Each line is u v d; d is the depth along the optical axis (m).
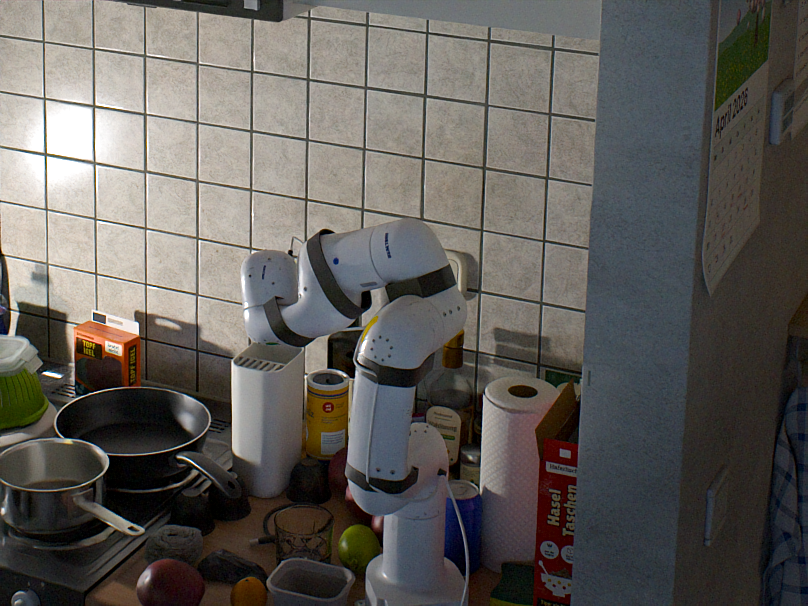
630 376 2.217
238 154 2.997
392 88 2.848
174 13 3.000
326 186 2.934
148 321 3.141
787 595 2.765
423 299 2.284
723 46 2.155
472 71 2.781
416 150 2.849
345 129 2.899
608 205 2.188
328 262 2.363
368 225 2.912
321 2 2.510
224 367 3.088
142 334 3.151
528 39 2.731
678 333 2.179
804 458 2.747
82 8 3.080
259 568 2.546
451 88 2.803
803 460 2.748
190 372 3.122
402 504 2.292
